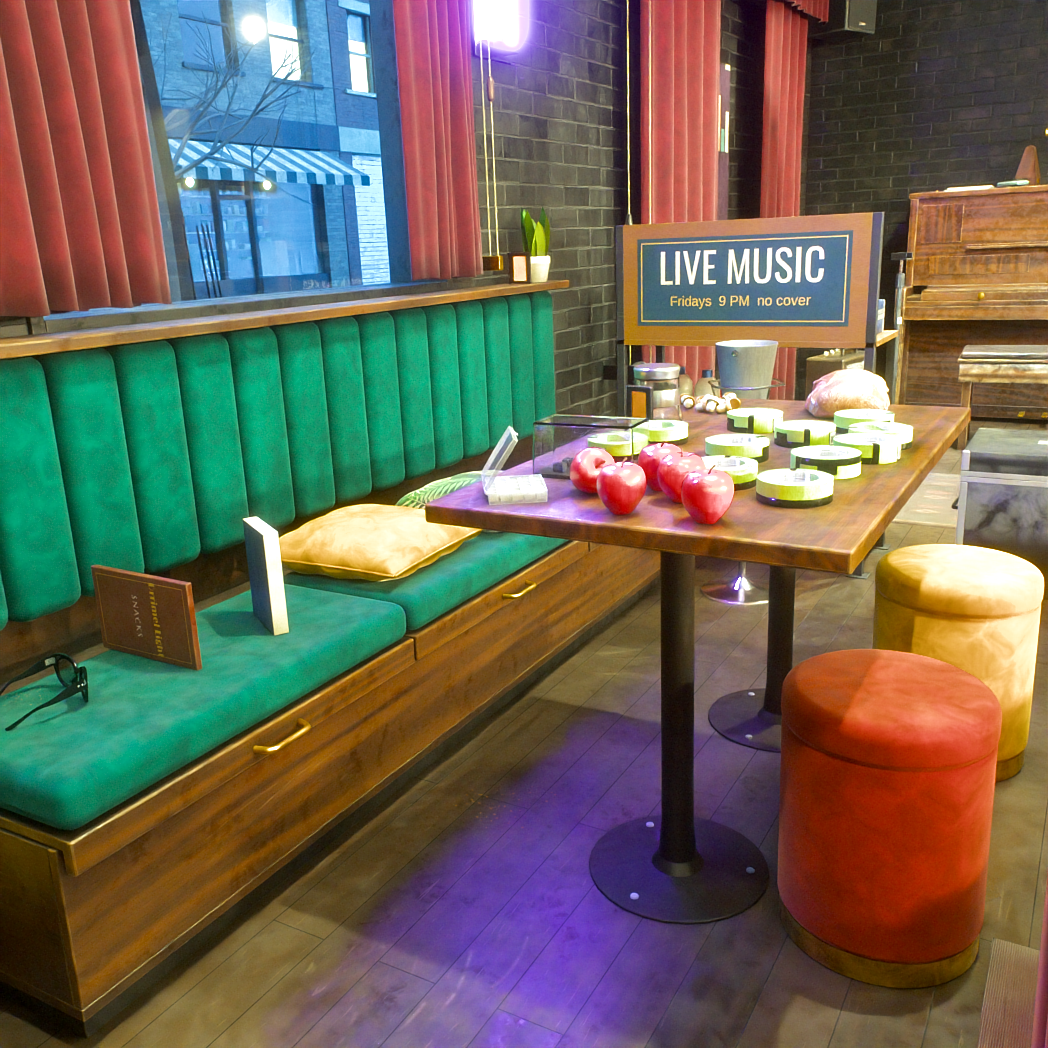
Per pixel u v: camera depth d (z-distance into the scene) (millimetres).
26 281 1832
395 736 2121
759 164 5671
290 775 1846
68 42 1872
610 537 1521
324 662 1850
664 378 2213
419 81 2768
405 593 2114
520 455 3604
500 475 1860
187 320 2199
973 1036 1514
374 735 2057
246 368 2314
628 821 2075
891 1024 1539
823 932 1640
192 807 1647
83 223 1925
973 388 6018
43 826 1460
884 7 6058
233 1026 1587
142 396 2072
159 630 1791
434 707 2240
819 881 1625
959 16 5884
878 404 2224
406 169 2780
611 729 2472
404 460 2905
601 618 2977
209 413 2230
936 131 6080
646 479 1556
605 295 4141
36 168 1834
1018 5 5734
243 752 1689
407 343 2830
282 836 1844
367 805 2145
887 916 1574
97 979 1520
